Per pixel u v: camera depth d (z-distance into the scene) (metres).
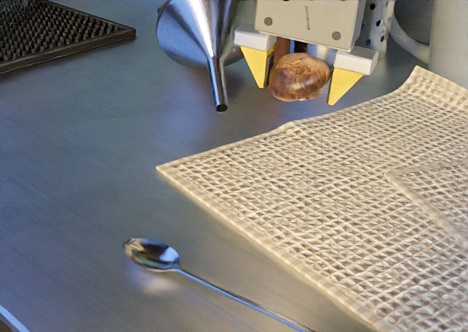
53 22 0.791
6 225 0.420
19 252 0.395
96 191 0.458
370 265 0.381
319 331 0.336
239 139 0.529
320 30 0.468
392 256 0.388
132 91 0.616
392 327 0.334
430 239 0.403
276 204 0.440
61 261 0.388
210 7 0.599
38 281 0.371
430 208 0.431
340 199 0.445
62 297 0.359
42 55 0.679
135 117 0.565
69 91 0.616
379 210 0.433
